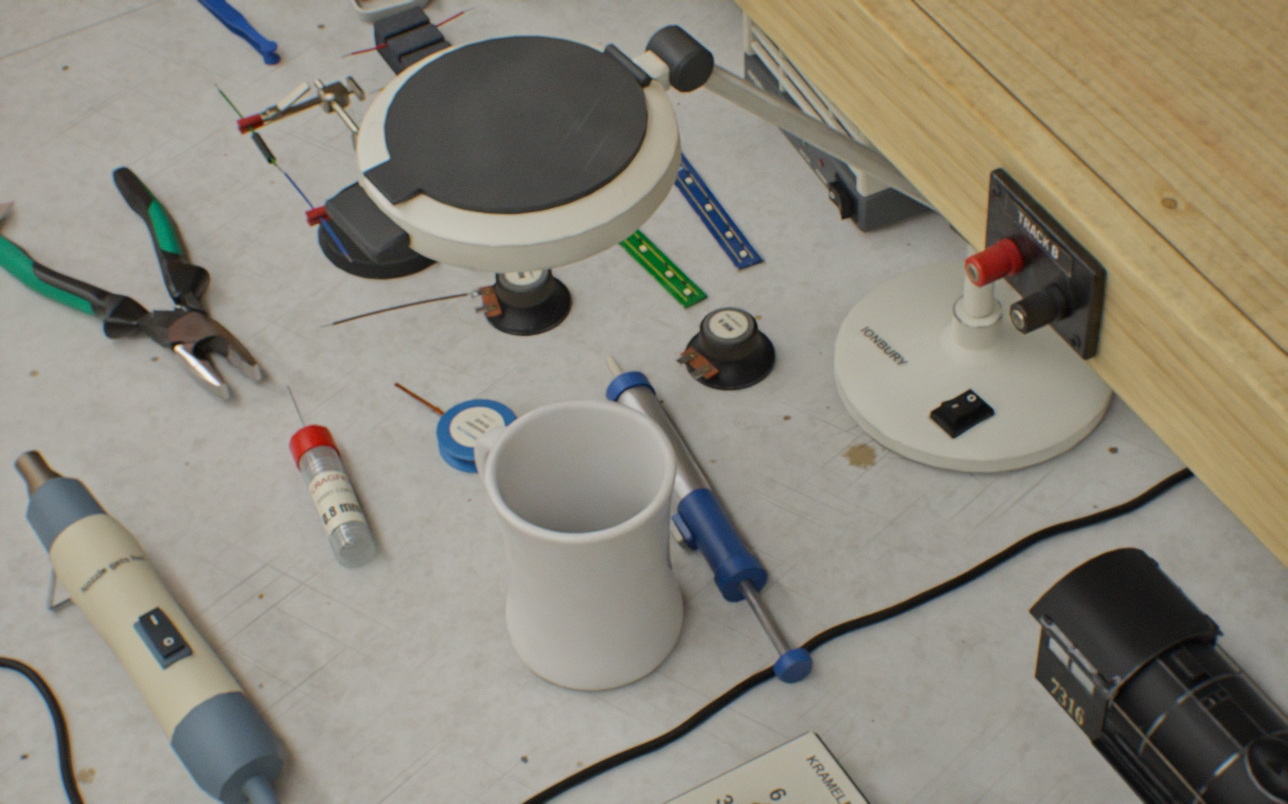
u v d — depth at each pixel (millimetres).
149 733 1239
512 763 1218
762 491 1328
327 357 1408
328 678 1257
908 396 1339
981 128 921
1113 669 1168
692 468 1314
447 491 1337
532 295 1403
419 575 1299
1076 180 896
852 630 1261
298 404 1385
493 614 1280
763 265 1443
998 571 1285
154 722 1243
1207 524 1301
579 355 1401
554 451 1225
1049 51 945
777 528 1311
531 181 1018
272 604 1291
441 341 1413
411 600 1289
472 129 1041
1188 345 852
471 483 1340
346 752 1227
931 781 1201
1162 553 1289
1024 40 950
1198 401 861
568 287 1438
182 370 1406
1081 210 885
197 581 1303
